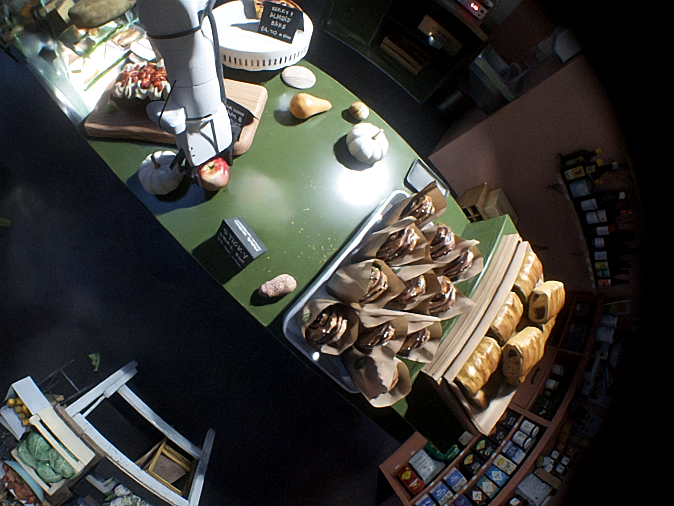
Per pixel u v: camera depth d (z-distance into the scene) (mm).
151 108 265
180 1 124
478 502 573
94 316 1381
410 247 336
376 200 505
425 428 344
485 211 1096
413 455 1235
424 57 1305
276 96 508
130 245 1397
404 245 339
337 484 1374
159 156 435
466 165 1183
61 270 1383
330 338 338
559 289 222
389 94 1459
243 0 389
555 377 715
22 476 468
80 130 498
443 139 1384
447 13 795
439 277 375
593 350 478
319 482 1373
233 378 1388
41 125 1407
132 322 1385
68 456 521
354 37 1307
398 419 493
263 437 1379
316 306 401
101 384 975
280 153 504
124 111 462
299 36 388
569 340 690
